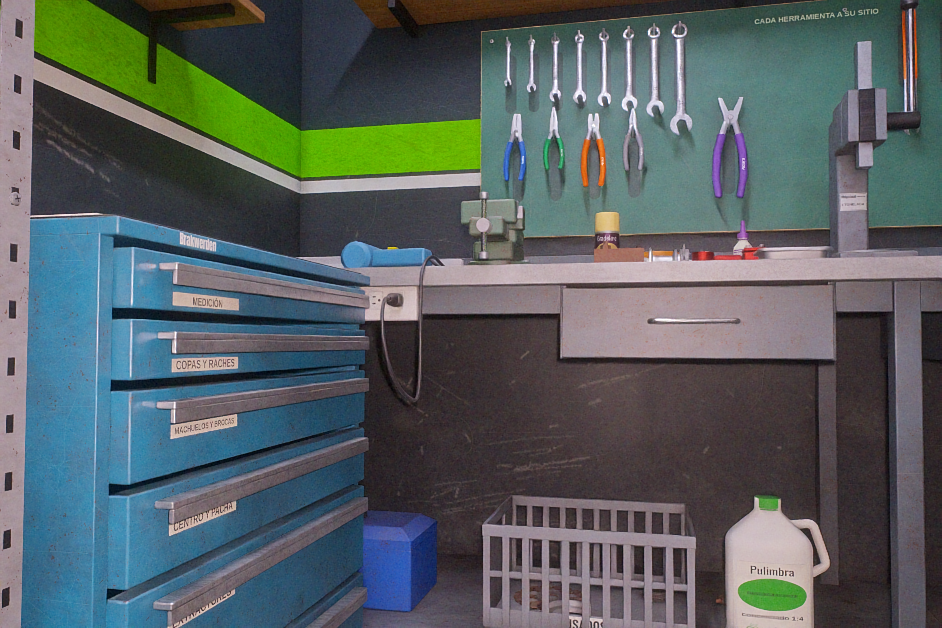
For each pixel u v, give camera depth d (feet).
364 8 6.550
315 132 7.094
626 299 4.307
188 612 2.564
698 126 6.248
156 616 2.512
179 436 2.637
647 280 4.182
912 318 3.963
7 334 2.174
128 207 4.764
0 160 2.153
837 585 5.715
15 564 2.198
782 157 6.092
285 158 6.818
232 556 2.969
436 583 5.730
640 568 6.131
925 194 5.846
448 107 6.807
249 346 2.961
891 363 4.034
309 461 3.478
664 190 6.294
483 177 6.650
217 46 5.756
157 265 2.525
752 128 6.151
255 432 3.146
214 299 2.852
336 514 3.777
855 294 4.045
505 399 6.600
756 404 6.130
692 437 6.235
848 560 5.938
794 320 4.100
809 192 6.037
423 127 6.853
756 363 6.141
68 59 4.277
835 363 5.785
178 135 5.272
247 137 6.176
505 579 4.805
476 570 6.061
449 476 6.692
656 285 4.402
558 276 4.295
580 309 4.365
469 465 6.654
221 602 2.892
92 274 2.355
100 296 2.356
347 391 3.916
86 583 2.324
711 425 6.204
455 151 6.777
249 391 3.020
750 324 4.151
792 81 6.093
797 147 6.068
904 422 3.956
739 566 4.499
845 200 5.042
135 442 2.414
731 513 6.147
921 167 5.858
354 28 7.040
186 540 2.676
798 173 6.060
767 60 6.142
